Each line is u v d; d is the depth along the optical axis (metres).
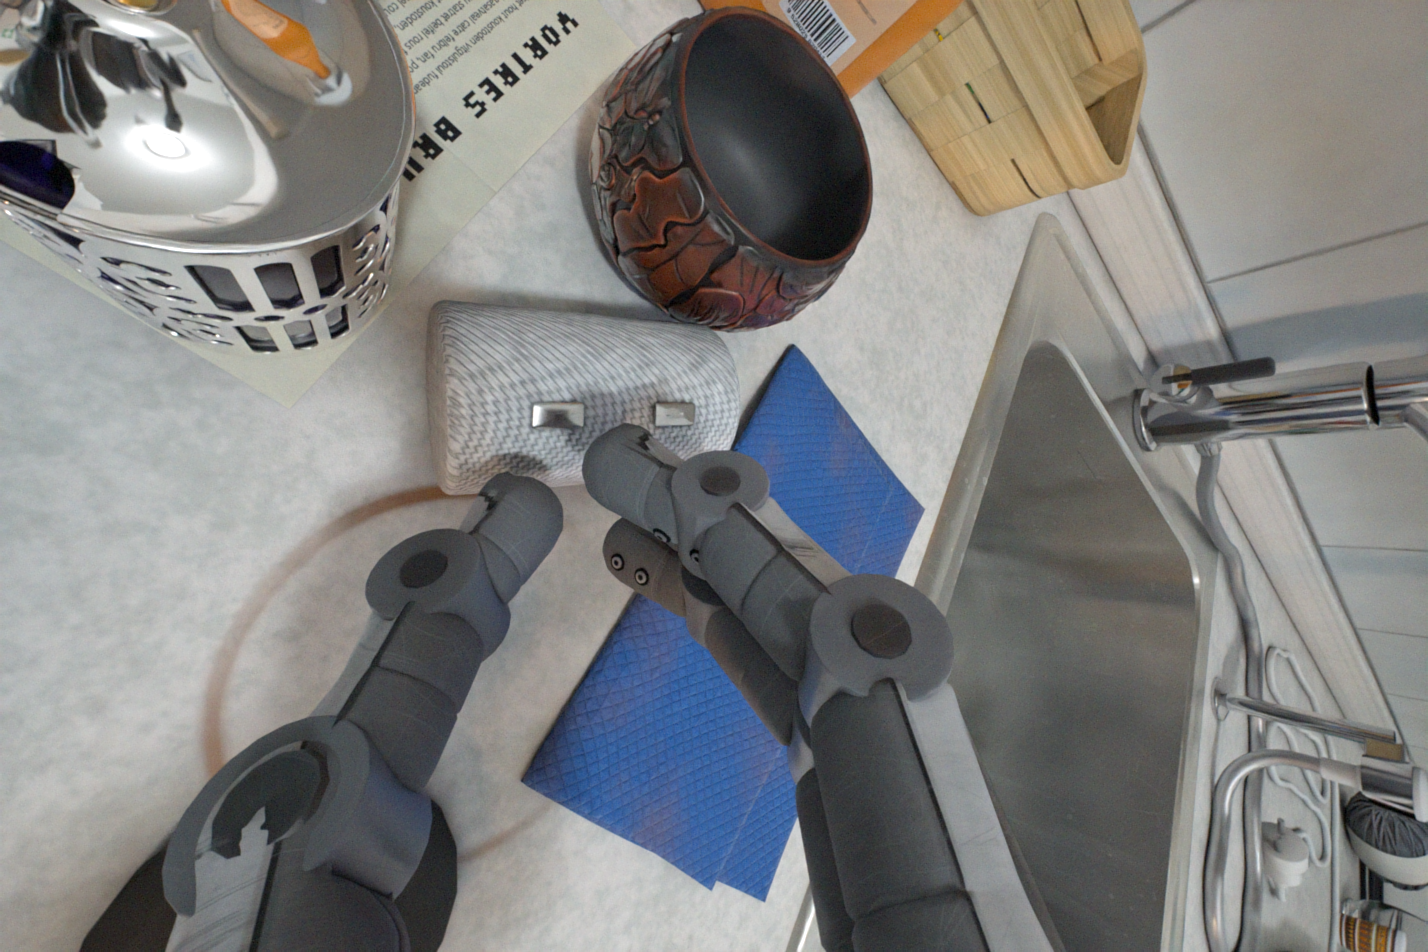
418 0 0.149
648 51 0.135
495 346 0.112
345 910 0.055
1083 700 0.501
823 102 0.165
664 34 0.137
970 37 0.231
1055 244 0.364
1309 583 0.602
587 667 0.163
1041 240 0.349
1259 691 0.537
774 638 0.070
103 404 0.110
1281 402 0.356
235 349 0.116
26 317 0.106
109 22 0.061
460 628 0.083
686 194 0.129
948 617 0.648
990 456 0.296
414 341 0.143
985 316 0.309
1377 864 0.717
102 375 0.111
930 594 0.254
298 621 0.125
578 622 0.163
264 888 0.054
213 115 0.069
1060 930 0.423
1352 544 0.552
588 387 0.121
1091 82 0.302
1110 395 0.399
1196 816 0.442
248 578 0.121
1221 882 0.430
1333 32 0.282
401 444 0.140
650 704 0.168
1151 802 0.430
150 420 0.114
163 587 0.113
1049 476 0.477
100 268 0.081
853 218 0.168
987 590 0.633
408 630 0.078
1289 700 0.639
